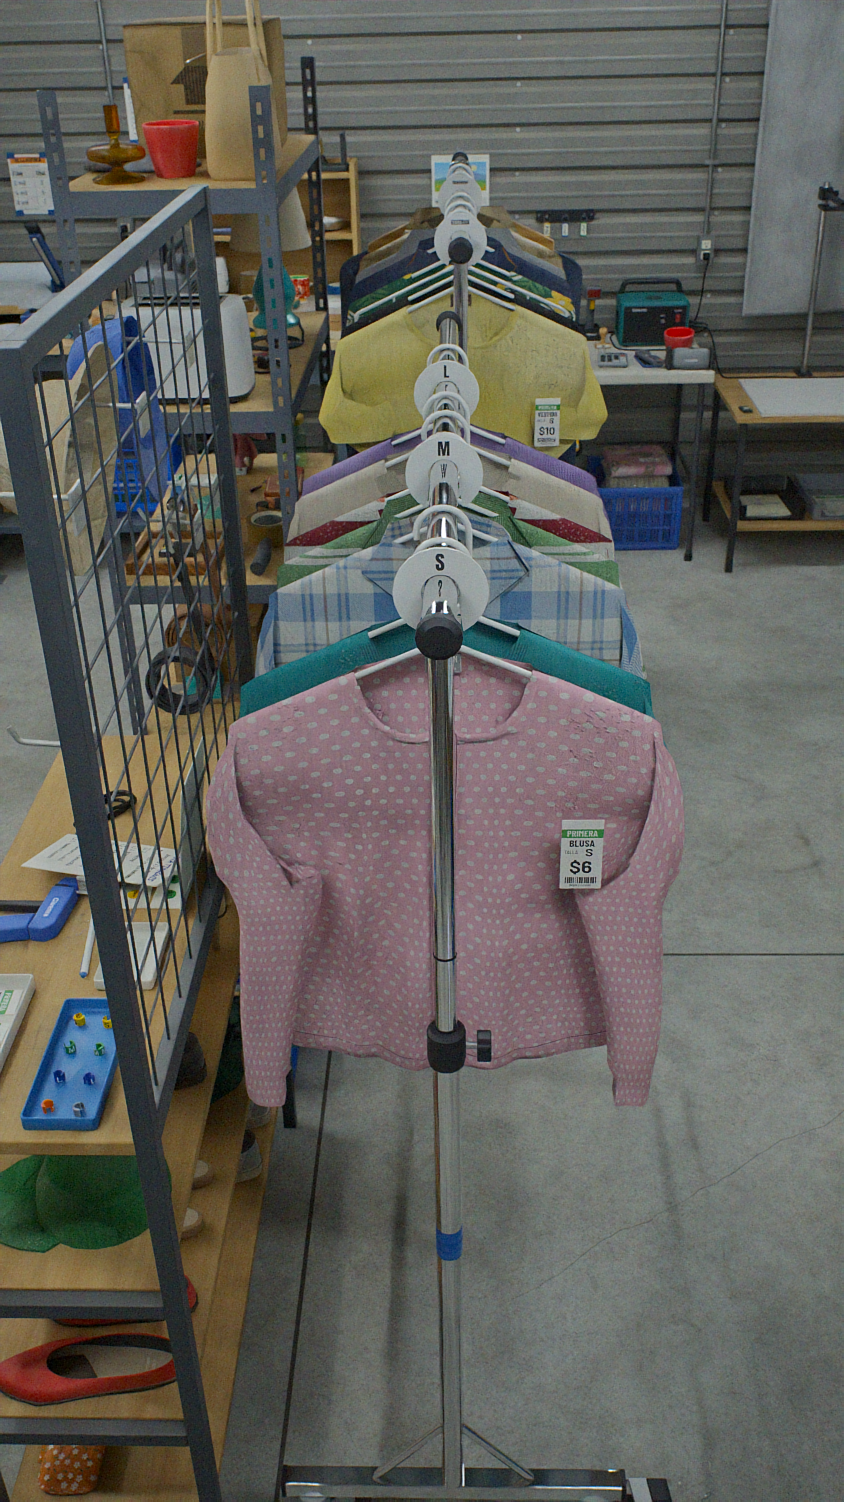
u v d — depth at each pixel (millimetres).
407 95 4889
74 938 1768
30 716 4179
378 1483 1874
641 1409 2132
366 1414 2135
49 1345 1820
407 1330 2265
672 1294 2315
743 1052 2824
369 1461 2068
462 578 1231
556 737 1389
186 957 1710
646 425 5488
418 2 4737
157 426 1860
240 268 5172
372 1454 2077
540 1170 2560
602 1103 2707
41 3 4786
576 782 1421
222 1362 2110
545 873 1492
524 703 1367
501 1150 2605
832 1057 2806
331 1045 1648
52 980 1695
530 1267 2369
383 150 4985
